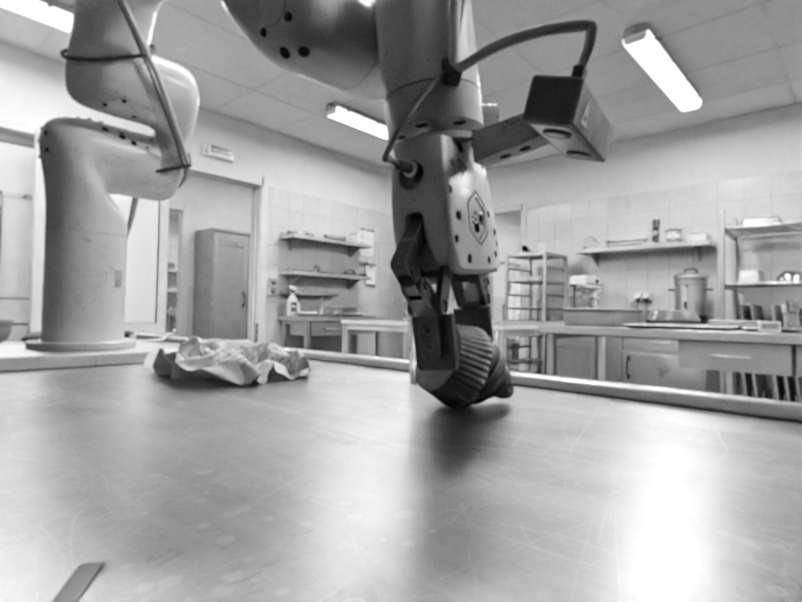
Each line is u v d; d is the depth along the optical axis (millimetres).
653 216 4633
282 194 4810
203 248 5815
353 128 4599
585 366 4399
